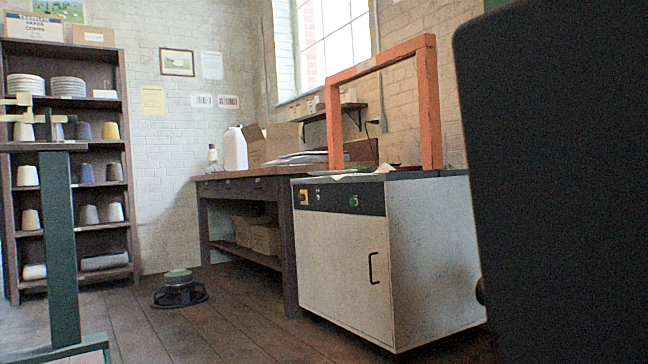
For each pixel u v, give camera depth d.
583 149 0.584
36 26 3.174
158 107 3.908
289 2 3.968
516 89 0.640
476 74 0.686
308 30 4.069
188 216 4.034
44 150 1.898
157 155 3.898
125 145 3.414
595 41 0.549
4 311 2.909
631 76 0.526
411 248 1.687
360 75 2.185
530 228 0.664
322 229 2.063
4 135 3.006
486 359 1.739
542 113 0.617
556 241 0.636
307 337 2.097
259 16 4.147
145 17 3.865
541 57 0.604
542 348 0.685
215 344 2.081
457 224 1.828
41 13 3.449
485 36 0.663
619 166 0.554
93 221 3.387
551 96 0.603
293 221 2.397
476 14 1.985
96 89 3.637
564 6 0.569
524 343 0.709
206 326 2.350
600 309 0.605
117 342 2.192
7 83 3.151
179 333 2.265
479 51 0.675
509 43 0.636
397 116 2.504
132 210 3.432
